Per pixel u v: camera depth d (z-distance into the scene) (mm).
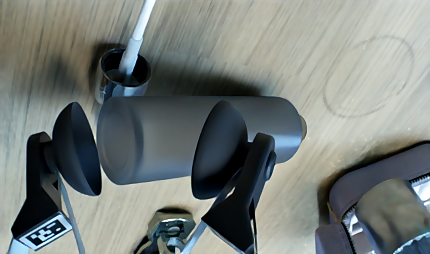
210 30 207
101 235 300
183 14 197
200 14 199
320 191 330
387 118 289
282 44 223
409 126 302
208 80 228
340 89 257
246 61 225
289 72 238
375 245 274
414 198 275
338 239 283
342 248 278
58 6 178
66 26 186
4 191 247
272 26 214
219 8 200
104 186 265
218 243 346
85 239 299
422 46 249
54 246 297
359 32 230
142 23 171
